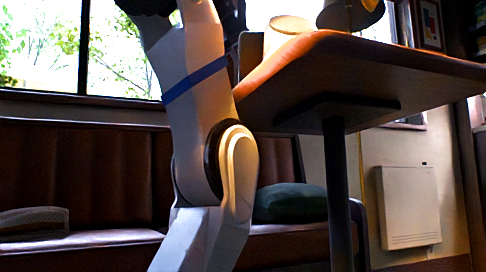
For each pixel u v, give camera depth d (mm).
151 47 707
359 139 1748
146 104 1614
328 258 1253
